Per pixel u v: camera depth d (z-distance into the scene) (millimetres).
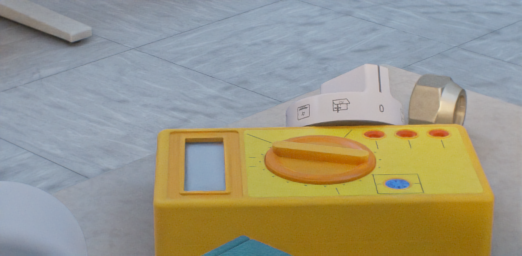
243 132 595
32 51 2909
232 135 595
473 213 542
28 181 2356
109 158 2438
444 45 2939
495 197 604
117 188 612
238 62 2851
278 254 174
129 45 2940
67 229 431
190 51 2908
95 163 2419
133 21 3075
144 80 2764
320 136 586
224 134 596
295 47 2929
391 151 578
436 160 570
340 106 599
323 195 542
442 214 541
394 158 572
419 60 2861
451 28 3033
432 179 554
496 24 3056
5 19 3087
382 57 2876
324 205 538
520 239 570
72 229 436
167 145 584
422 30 3022
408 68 2821
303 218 540
